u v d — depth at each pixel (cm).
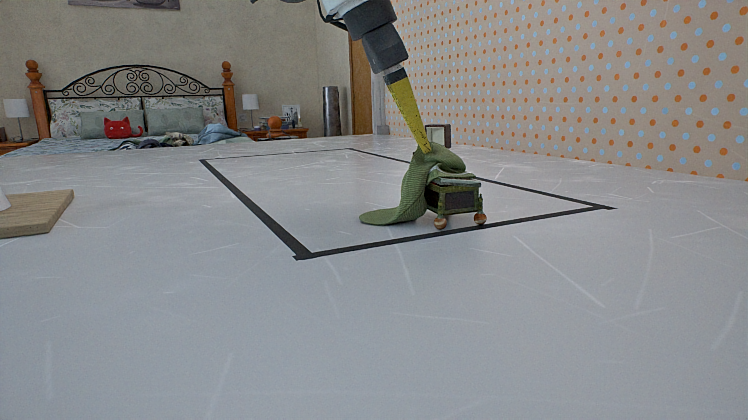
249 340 34.6
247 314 38.8
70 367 32.2
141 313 39.7
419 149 63.1
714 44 85.7
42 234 64.7
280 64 529.2
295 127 528.2
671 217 62.9
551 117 120.6
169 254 54.5
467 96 150.6
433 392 28.0
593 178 90.8
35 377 31.2
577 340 33.3
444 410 26.4
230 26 503.7
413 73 178.7
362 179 98.1
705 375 29.1
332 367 30.8
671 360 30.7
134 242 59.6
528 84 126.4
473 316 37.1
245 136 308.8
